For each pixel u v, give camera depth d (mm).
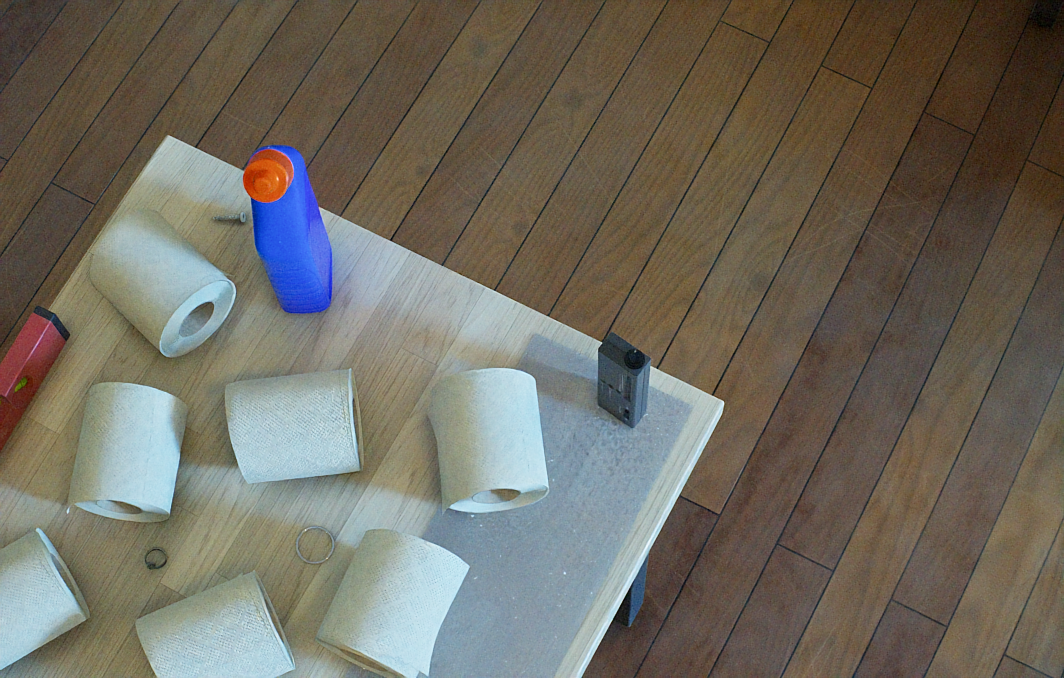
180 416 1472
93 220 2437
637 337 2345
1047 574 2202
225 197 1613
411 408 1528
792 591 2206
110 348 1558
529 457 1424
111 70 2533
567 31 2532
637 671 2173
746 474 2268
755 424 2293
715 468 2272
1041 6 2470
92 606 1466
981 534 2226
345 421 1431
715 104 2479
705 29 2528
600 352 1398
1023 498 2243
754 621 2193
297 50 2534
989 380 2307
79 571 1479
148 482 1427
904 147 2445
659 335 2345
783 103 2477
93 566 1480
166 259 1491
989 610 2187
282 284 1489
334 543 1482
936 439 2278
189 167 1626
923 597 2197
